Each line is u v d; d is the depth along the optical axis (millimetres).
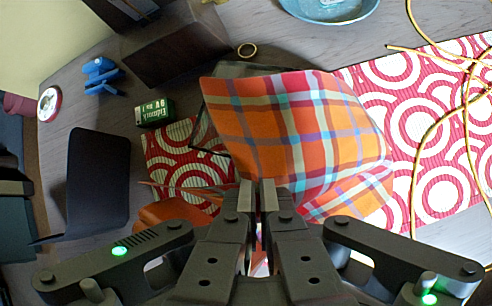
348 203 231
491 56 202
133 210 305
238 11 308
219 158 279
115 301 57
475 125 203
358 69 251
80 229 235
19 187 1462
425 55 227
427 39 229
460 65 215
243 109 165
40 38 319
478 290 690
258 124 163
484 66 205
